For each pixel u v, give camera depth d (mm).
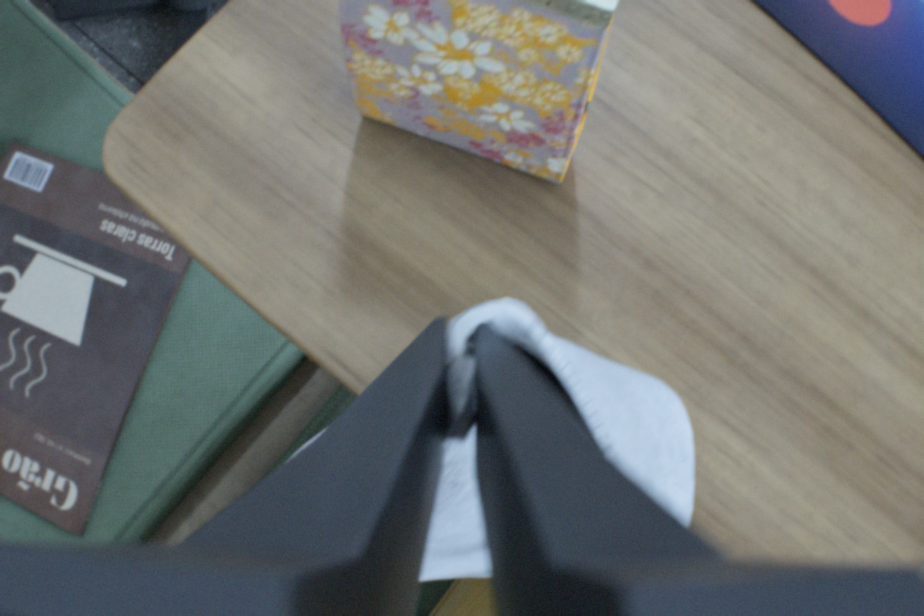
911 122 374
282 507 78
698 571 59
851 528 330
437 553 211
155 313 635
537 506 80
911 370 347
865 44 383
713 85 377
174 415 623
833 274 357
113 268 643
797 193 366
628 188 364
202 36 379
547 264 355
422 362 110
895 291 356
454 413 115
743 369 346
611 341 348
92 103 684
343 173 363
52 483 601
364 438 91
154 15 1210
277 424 673
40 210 654
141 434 619
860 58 381
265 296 349
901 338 351
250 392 632
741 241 359
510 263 355
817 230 362
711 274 356
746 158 369
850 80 378
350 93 372
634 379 246
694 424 340
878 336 351
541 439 92
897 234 362
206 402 626
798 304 353
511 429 94
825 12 387
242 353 636
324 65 375
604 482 84
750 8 389
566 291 352
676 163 367
